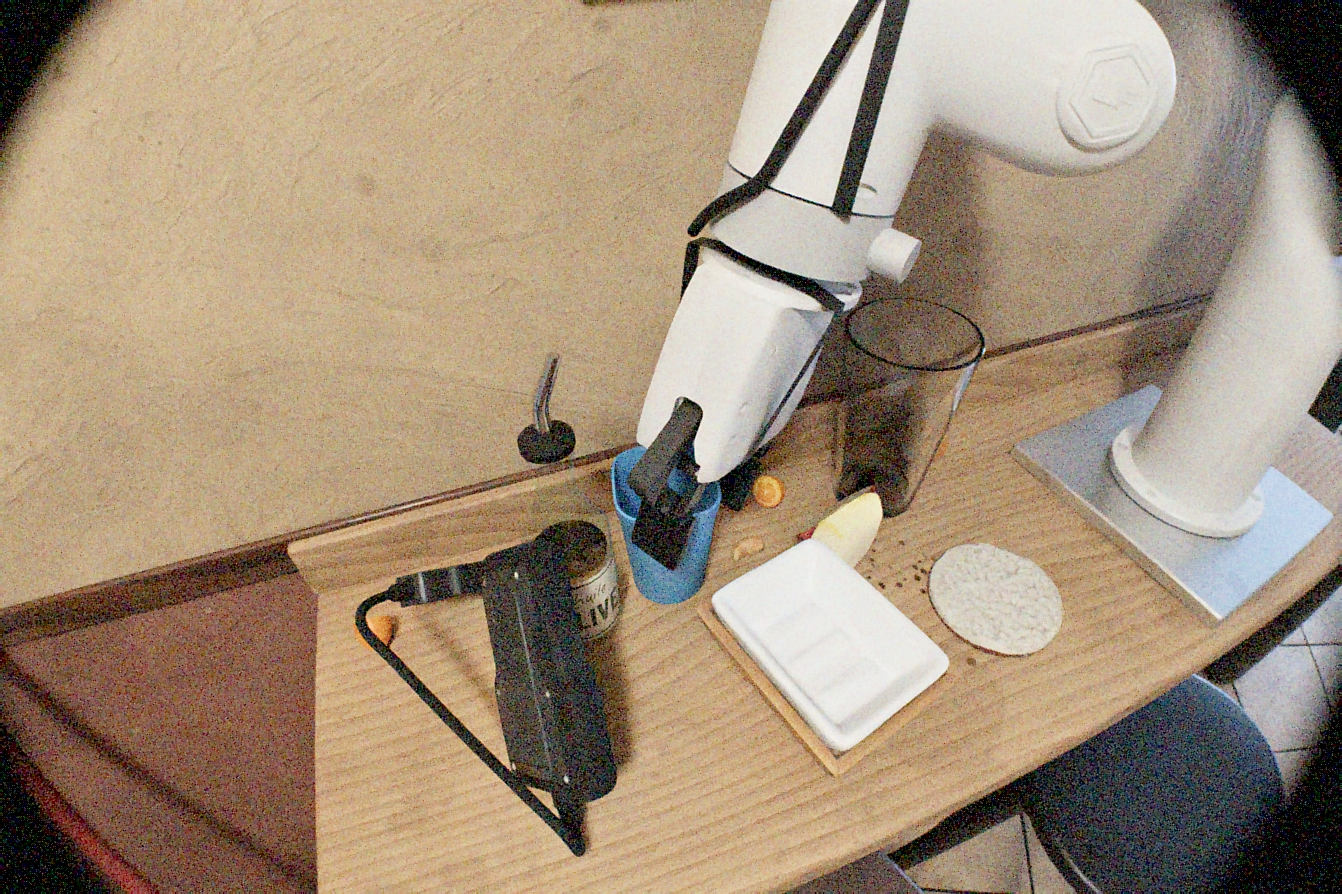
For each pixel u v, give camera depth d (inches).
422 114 11.47
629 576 17.58
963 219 17.56
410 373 14.81
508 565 12.75
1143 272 22.06
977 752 13.49
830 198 9.15
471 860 12.25
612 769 11.56
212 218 11.22
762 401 11.35
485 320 14.62
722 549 18.18
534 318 15.02
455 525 17.48
